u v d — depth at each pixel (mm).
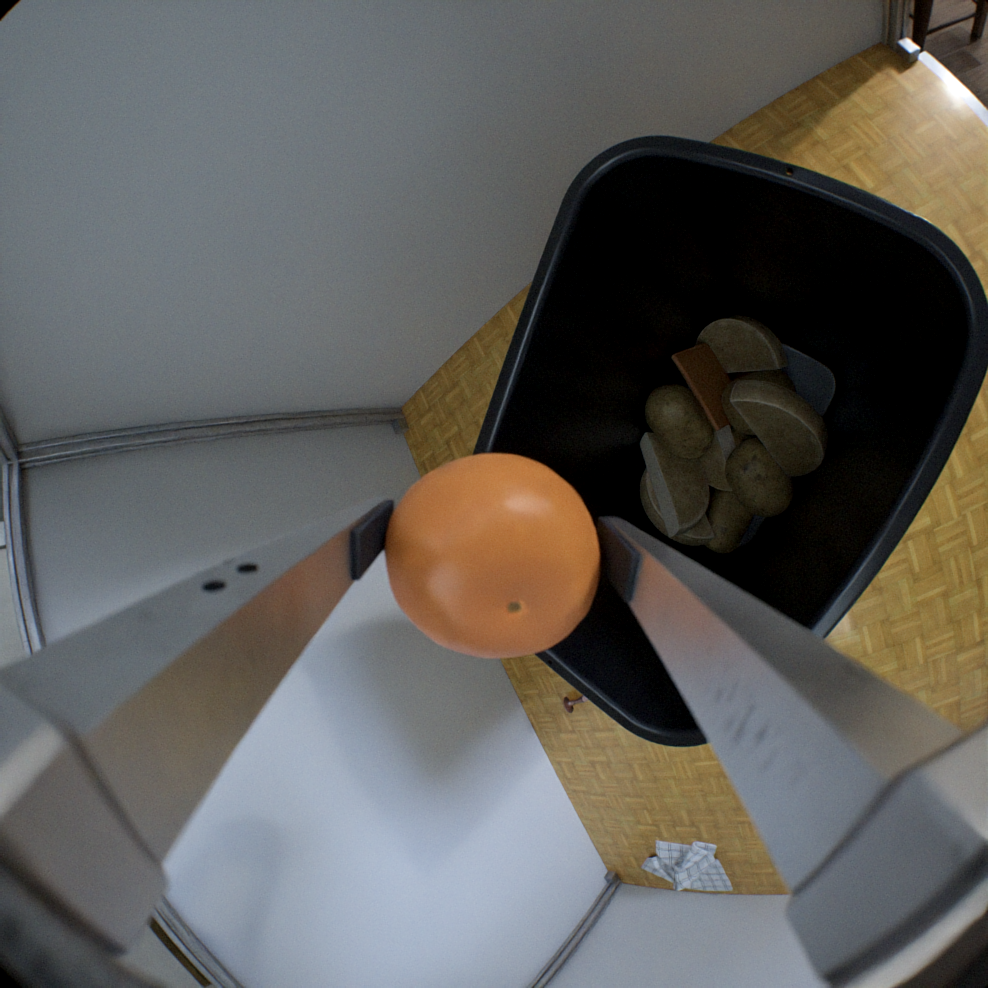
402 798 591
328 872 438
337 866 453
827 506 249
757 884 523
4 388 250
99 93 104
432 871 545
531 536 87
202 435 590
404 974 386
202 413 579
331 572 74
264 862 386
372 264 478
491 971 470
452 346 787
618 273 281
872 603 408
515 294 695
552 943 582
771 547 377
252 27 134
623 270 283
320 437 796
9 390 259
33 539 338
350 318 565
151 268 292
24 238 152
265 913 335
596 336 308
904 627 375
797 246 193
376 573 767
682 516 439
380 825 539
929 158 223
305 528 77
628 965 481
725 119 376
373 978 354
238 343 484
